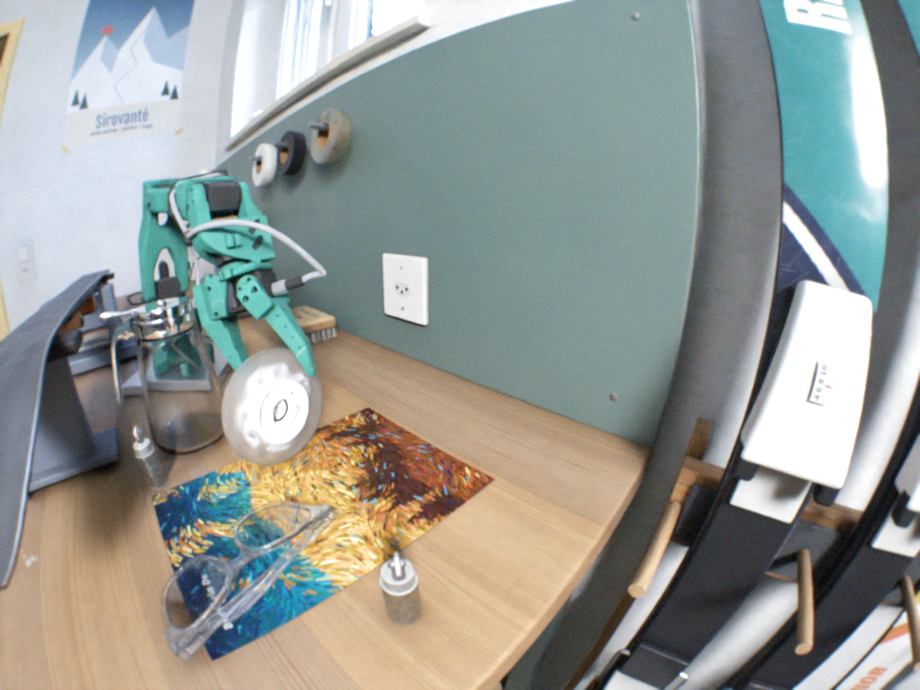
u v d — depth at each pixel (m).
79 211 0.798
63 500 0.174
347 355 0.526
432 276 0.454
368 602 0.173
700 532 0.230
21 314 0.670
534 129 0.317
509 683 0.505
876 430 0.182
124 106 0.803
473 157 0.371
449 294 0.443
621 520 0.392
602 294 0.318
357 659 0.137
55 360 0.189
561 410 0.376
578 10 0.246
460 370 0.461
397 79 0.412
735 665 0.292
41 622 0.070
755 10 0.166
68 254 0.802
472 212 0.391
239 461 0.280
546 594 0.181
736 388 0.280
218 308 0.242
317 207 0.607
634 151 0.263
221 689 0.100
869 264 0.131
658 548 0.212
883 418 0.177
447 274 0.437
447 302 0.448
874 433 0.184
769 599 0.264
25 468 0.084
